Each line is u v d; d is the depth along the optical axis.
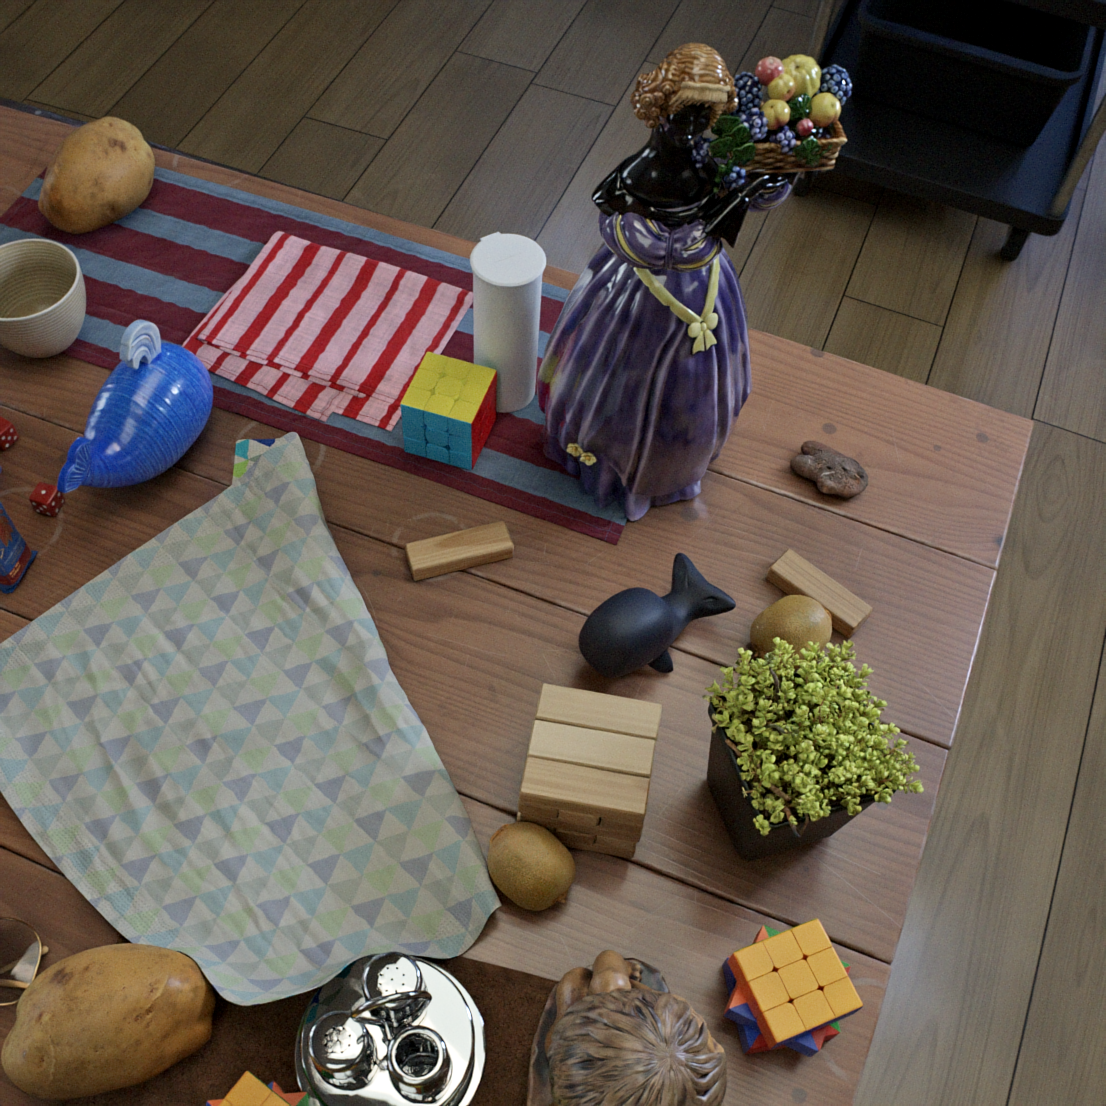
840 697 0.681
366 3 2.430
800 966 0.673
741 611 0.850
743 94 0.644
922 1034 1.445
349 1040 0.618
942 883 1.538
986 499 0.902
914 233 2.122
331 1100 0.640
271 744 0.792
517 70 2.326
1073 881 1.542
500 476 0.902
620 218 0.685
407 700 0.803
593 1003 0.537
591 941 0.735
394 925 0.734
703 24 2.414
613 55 2.356
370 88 2.291
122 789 0.776
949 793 1.599
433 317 0.976
